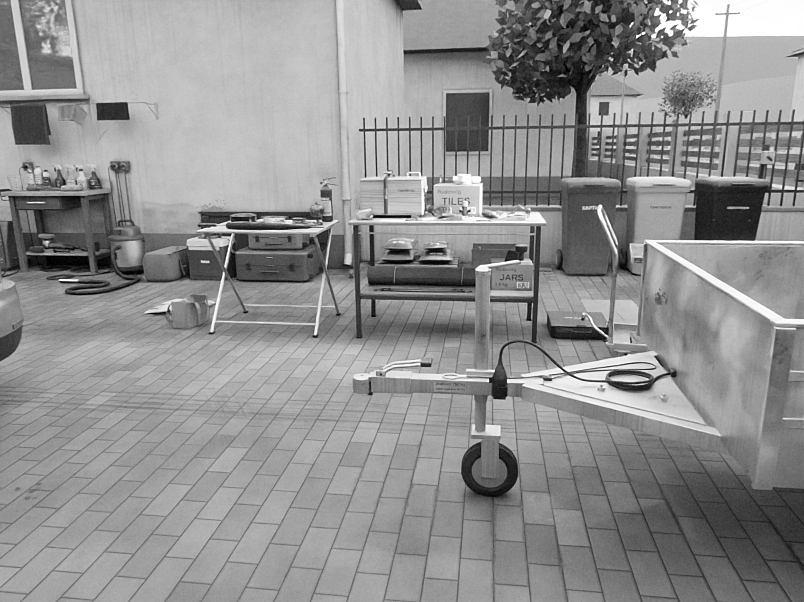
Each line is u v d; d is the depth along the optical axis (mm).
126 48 6028
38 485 2294
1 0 6073
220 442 2610
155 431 2720
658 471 2335
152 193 6355
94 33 6034
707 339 1724
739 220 5434
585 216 5598
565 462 2410
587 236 5653
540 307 4698
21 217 6623
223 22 5843
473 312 4582
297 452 2516
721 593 1700
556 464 2396
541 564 1827
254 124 6039
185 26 5900
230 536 1978
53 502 2182
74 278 5980
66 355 3741
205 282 5726
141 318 4537
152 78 6065
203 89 6023
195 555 1888
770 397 1332
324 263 4104
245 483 2289
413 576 1783
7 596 1724
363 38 6538
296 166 6084
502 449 2130
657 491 2201
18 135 6182
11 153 6459
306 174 6089
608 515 2063
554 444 2555
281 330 4195
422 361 2021
